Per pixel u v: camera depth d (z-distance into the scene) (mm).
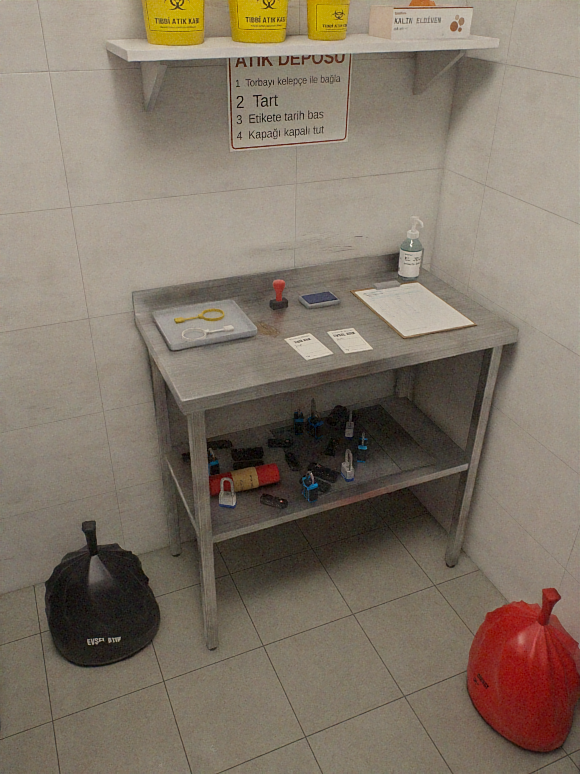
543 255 1703
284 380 1552
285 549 2323
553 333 1725
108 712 1812
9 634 2019
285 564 2265
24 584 2164
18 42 1435
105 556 1862
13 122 1505
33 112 1510
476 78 1801
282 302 1857
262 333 1741
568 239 1618
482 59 1766
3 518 2009
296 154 1804
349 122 1818
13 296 1695
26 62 1458
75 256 1706
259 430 2155
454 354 1729
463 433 2187
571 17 1486
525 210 1730
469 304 1906
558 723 1671
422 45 1557
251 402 2160
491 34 1718
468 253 1978
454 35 1630
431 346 1692
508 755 1727
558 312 1695
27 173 1567
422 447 2089
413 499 2550
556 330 1713
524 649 1660
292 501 1871
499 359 1839
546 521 1897
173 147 1668
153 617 1947
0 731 1766
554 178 1620
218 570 2240
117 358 1895
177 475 1961
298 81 1705
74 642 1870
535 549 1967
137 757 1711
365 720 1801
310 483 1843
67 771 1680
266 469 1896
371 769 1692
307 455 2045
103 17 1473
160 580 2201
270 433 2142
